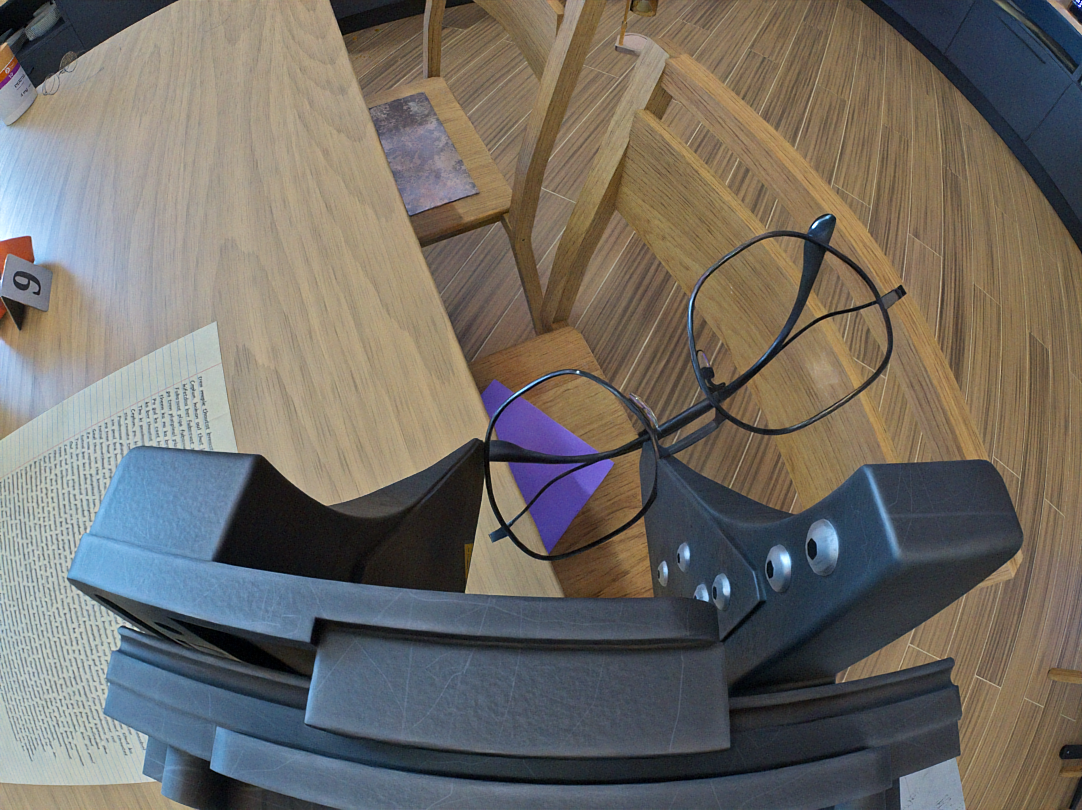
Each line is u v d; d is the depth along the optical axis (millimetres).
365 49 1578
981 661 914
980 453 238
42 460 295
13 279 304
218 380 323
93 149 418
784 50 1703
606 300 1219
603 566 571
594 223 517
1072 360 1257
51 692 232
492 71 1522
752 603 66
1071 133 1246
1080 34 880
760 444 1109
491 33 1615
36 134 445
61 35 915
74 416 309
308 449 310
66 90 480
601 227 529
